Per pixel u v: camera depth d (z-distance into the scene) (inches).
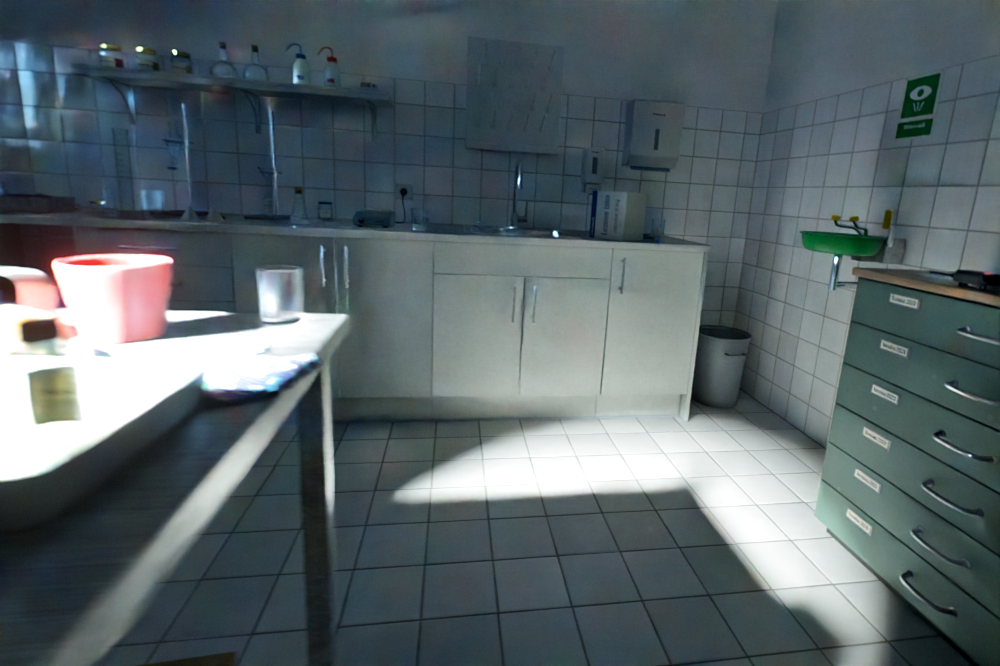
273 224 83.01
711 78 112.05
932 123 74.39
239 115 98.30
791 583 59.69
